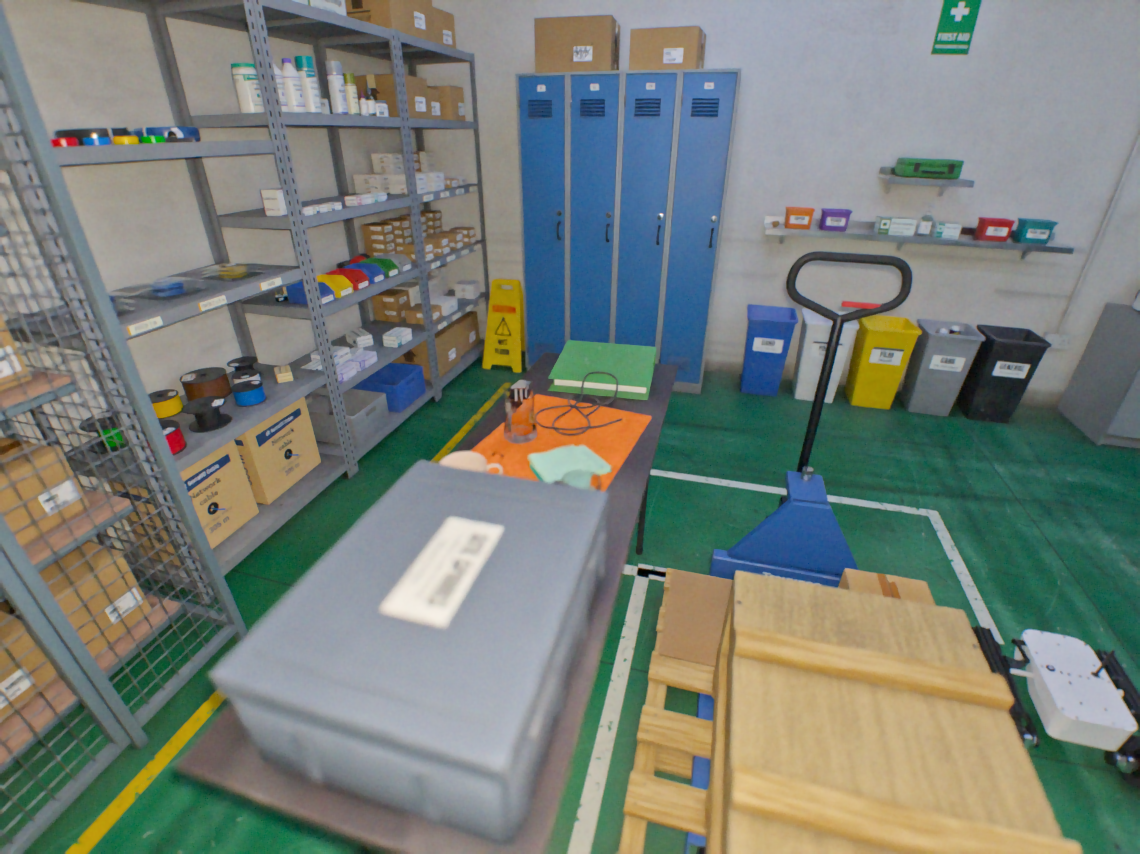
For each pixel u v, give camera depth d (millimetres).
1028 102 2675
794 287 1620
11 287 1558
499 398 3434
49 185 1077
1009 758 910
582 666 825
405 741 544
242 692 597
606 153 2953
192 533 1536
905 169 2776
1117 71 2514
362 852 1040
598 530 872
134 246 1899
